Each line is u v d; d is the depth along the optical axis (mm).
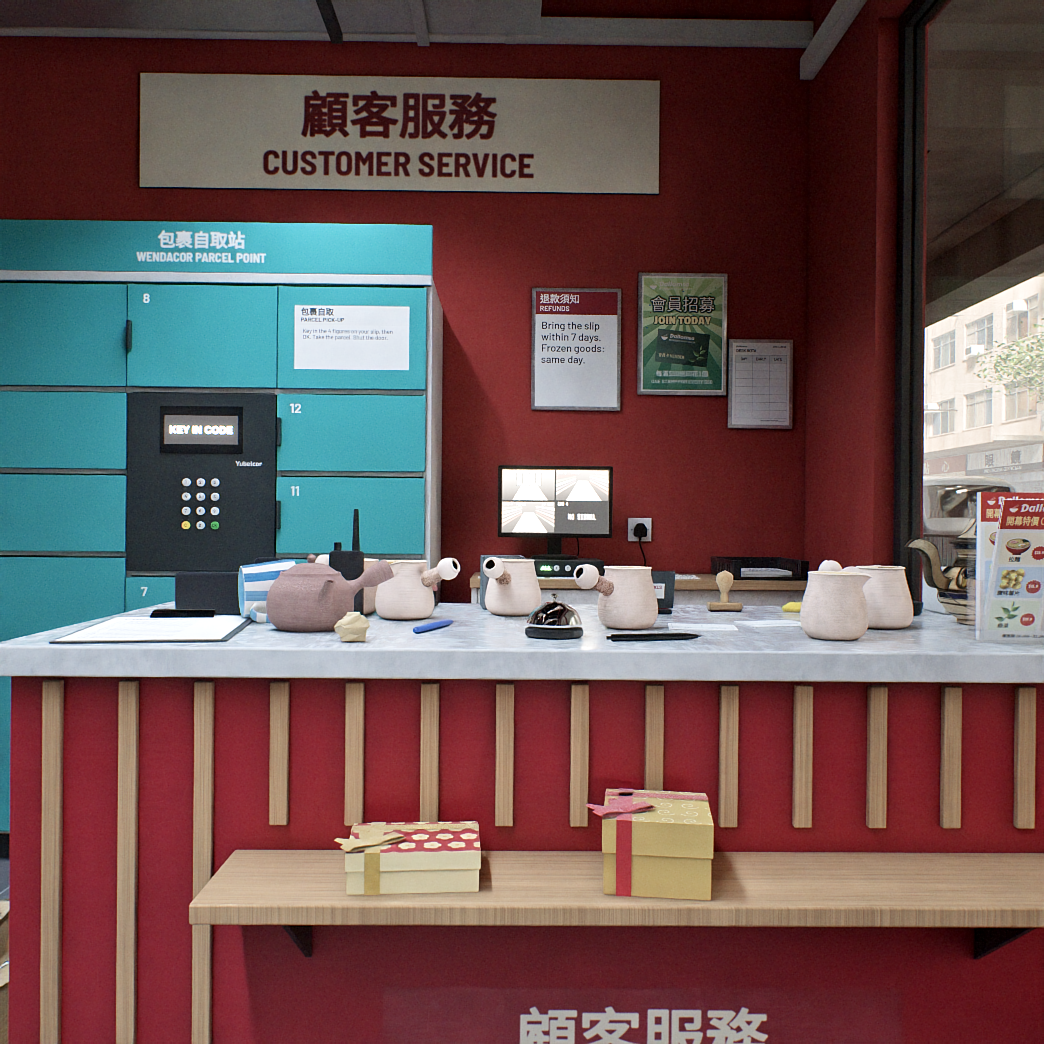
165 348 2918
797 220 3427
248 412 2925
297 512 2924
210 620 1477
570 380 3406
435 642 1269
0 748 2915
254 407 2926
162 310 2917
